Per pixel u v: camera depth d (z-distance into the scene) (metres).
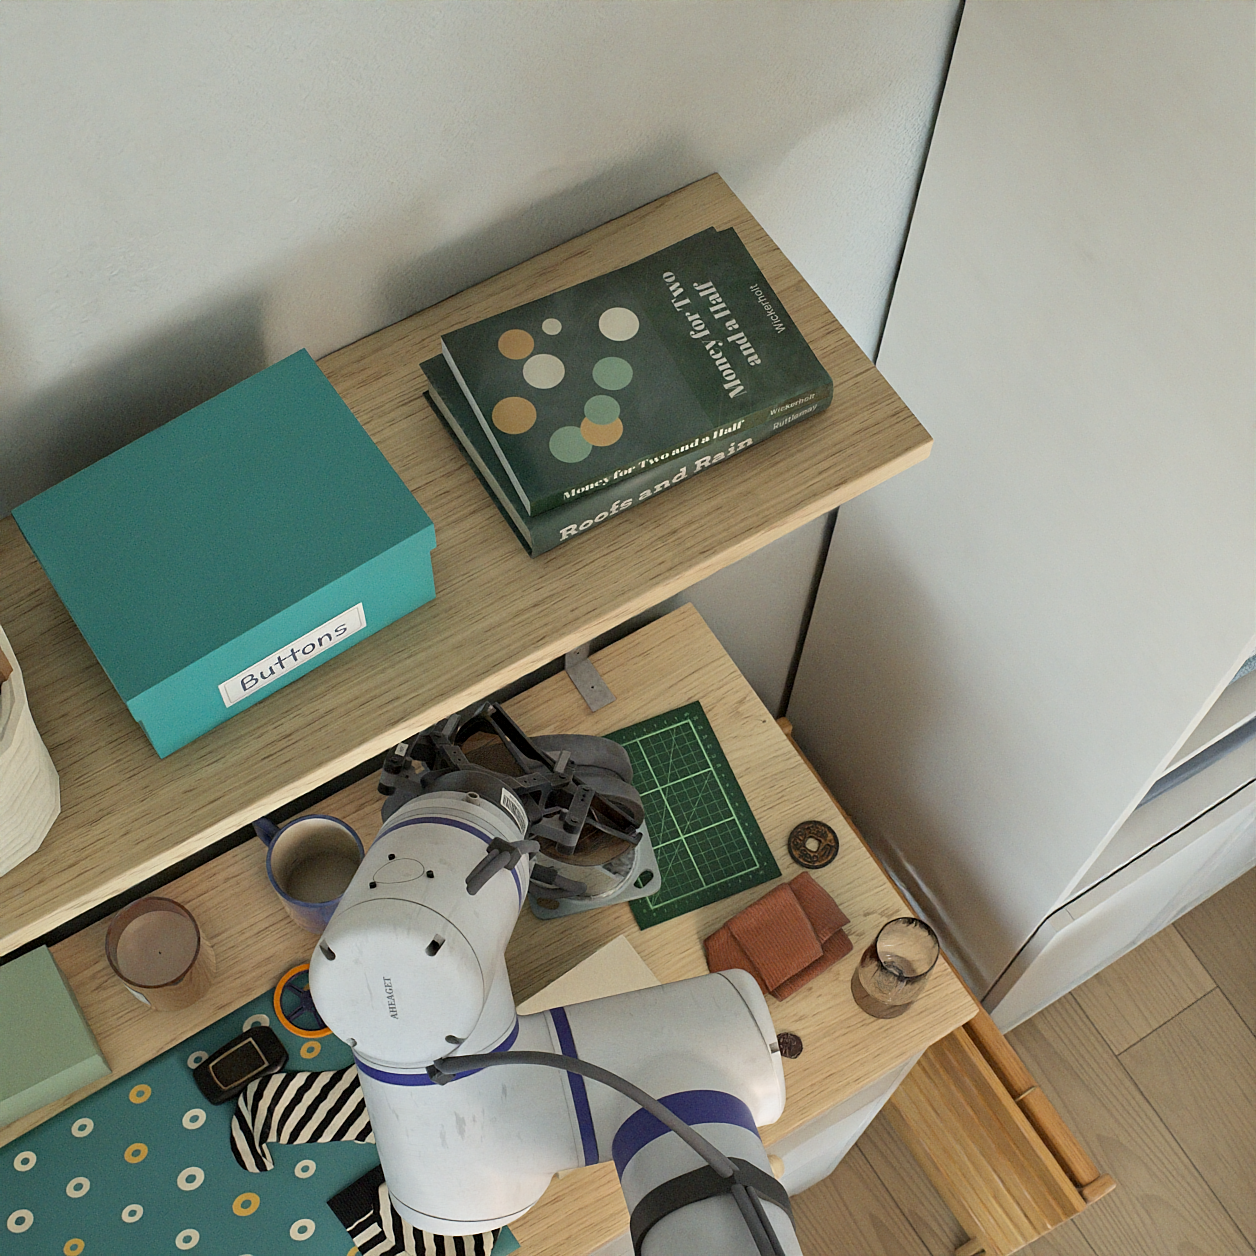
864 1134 2.473
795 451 1.162
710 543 1.132
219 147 0.972
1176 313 1.183
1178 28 1.040
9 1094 1.501
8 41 0.830
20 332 1.000
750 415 1.114
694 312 1.142
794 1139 1.818
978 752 1.812
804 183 1.333
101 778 1.053
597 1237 1.544
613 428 1.105
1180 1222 2.428
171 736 1.045
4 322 0.986
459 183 1.114
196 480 1.036
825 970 1.653
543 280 1.212
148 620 0.998
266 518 1.027
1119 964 2.587
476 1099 1.108
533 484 1.086
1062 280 1.283
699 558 1.127
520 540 1.126
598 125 1.143
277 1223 1.537
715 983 1.170
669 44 1.114
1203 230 1.115
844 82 1.252
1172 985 2.575
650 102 1.152
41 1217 1.528
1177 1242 2.416
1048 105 1.193
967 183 1.329
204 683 1.020
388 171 1.068
